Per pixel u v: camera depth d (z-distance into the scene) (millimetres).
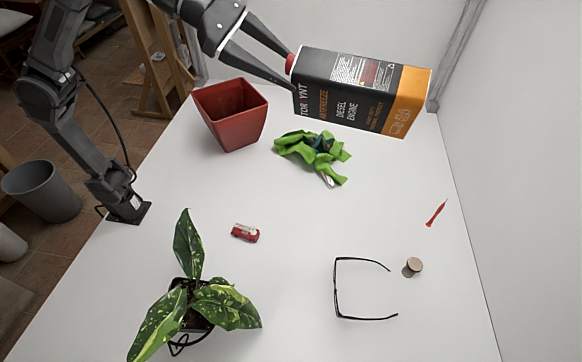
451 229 793
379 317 643
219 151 979
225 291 525
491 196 705
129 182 718
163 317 440
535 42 624
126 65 3014
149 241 757
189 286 542
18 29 2459
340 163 951
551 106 555
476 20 905
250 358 589
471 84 884
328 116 476
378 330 626
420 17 959
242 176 908
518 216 603
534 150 583
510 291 596
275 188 878
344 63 410
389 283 693
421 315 647
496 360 593
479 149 788
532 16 646
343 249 750
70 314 638
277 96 1196
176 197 851
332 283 691
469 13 894
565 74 532
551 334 486
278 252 742
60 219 1739
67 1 379
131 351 406
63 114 545
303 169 931
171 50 2051
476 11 887
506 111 692
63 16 393
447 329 629
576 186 477
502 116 705
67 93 517
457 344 611
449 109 1019
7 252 1545
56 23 400
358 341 612
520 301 565
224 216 810
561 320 471
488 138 752
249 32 440
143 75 2330
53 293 667
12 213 1812
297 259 730
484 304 665
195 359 586
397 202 851
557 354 470
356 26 1014
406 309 655
